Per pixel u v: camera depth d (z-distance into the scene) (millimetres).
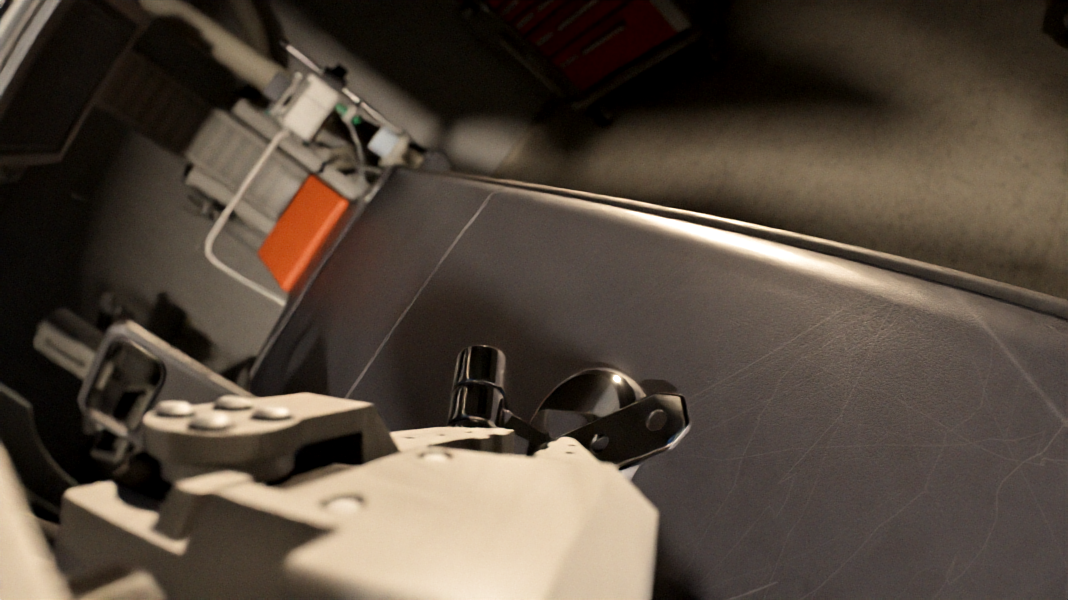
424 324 335
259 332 3027
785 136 1477
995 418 76
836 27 1533
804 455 106
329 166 1785
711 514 116
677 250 186
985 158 887
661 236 198
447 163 1037
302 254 1064
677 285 175
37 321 2477
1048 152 755
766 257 152
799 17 1741
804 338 124
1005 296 89
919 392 93
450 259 366
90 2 665
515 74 3230
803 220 1256
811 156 1346
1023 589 56
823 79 1462
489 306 277
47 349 1301
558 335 213
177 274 2769
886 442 93
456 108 3152
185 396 298
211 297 2874
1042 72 820
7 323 2396
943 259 883
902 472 86
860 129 1241
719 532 112
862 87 1306
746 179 1521
